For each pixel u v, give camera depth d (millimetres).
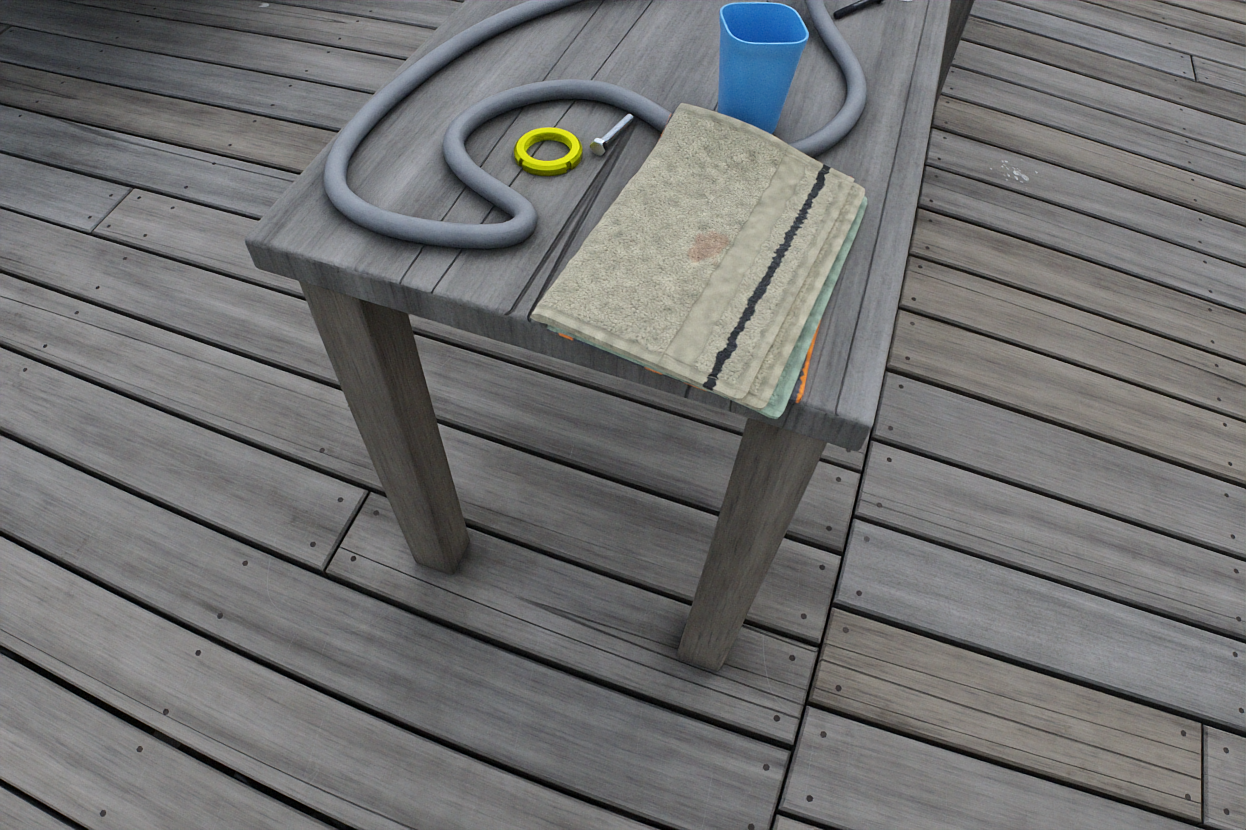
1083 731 1005
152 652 1031
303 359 1308
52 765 941
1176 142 1739
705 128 615
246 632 1055
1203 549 1158
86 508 1146
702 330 522
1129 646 1070
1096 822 940
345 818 931
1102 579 1128
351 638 1058
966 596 1111
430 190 623
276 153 1598
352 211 588
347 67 1770
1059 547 1156
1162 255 1518
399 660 1044
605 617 1086
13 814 905
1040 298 1433
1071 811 948
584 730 1004
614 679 1040
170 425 1230
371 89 1721
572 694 1028
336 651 1047
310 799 941
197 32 1866
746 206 588
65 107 1698
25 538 1114
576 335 530
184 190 1534
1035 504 1196
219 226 1477
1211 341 1394
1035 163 1657
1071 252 1510
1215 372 1354
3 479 1167
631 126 673
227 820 921
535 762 980
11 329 1332
